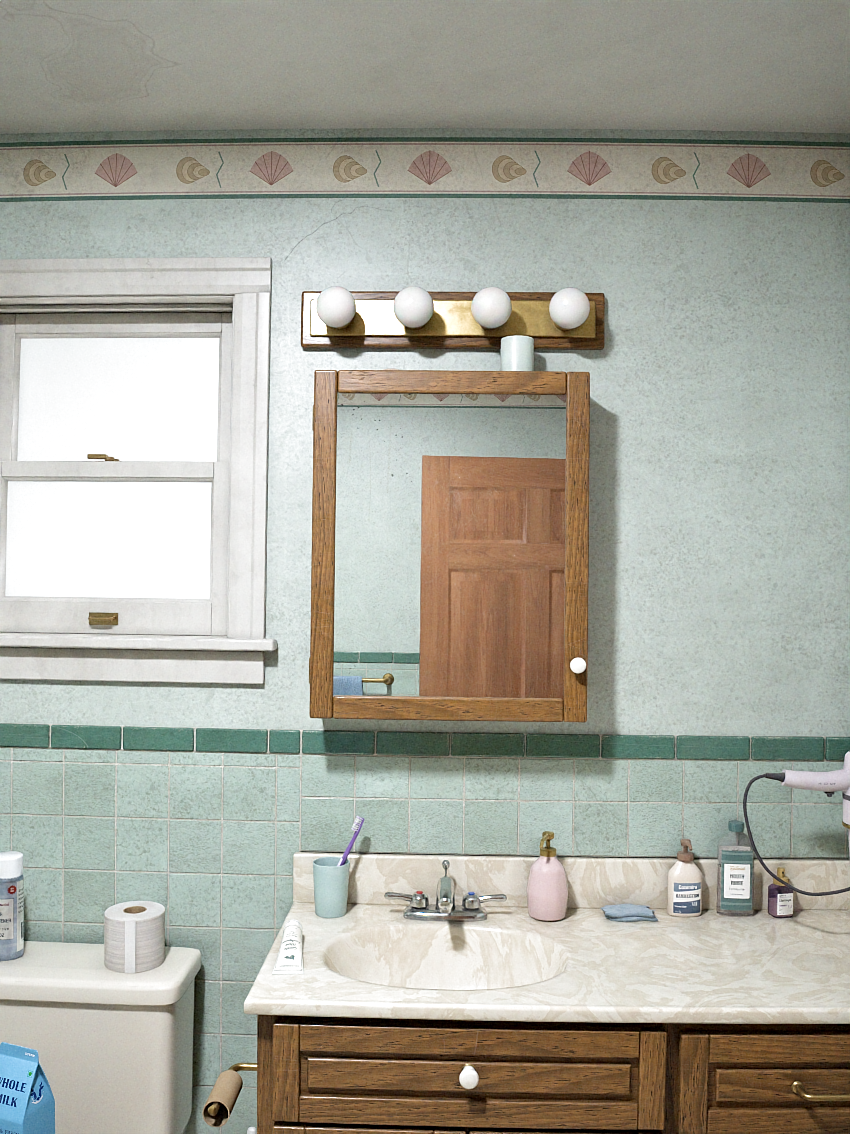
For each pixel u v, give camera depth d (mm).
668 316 1954
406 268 1970
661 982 1550
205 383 2095
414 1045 1463
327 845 1944
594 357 1956
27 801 1962
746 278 1951
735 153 1956
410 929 1808
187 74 1765
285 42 1657
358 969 1749
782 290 1949
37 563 2052
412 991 1509
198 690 1965
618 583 1946
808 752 1918
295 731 1947
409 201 1973
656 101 1845
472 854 1937
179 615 2027
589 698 1944
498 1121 1457
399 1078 1464
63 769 1963
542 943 1746
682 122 1928
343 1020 1487
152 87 1812
